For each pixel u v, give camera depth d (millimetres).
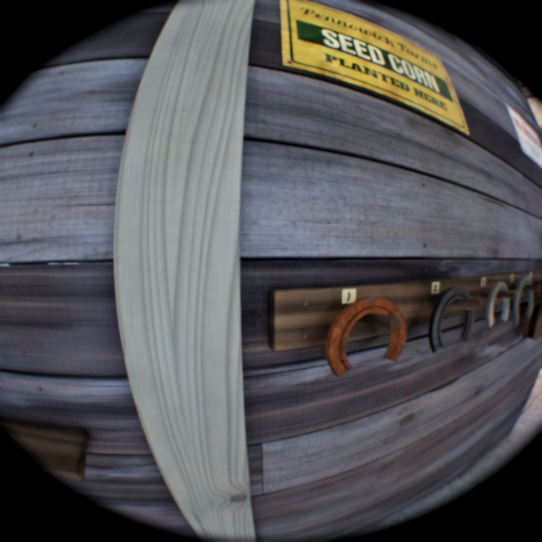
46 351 278
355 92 412
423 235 480
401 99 451
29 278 268
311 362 416
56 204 276
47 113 248
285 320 368
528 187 716
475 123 567
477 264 560
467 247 540
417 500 711
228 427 352
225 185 330
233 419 354
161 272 312
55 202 275
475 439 761
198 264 326
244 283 369
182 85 295
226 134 324
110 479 301
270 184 371
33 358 270
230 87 318
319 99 387
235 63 315
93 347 303
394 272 458
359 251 428
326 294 386
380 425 492
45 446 212
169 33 270
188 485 333
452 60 560
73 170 279
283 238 383
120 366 317
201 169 318
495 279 567
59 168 271
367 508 565
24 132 239
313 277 403
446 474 744
